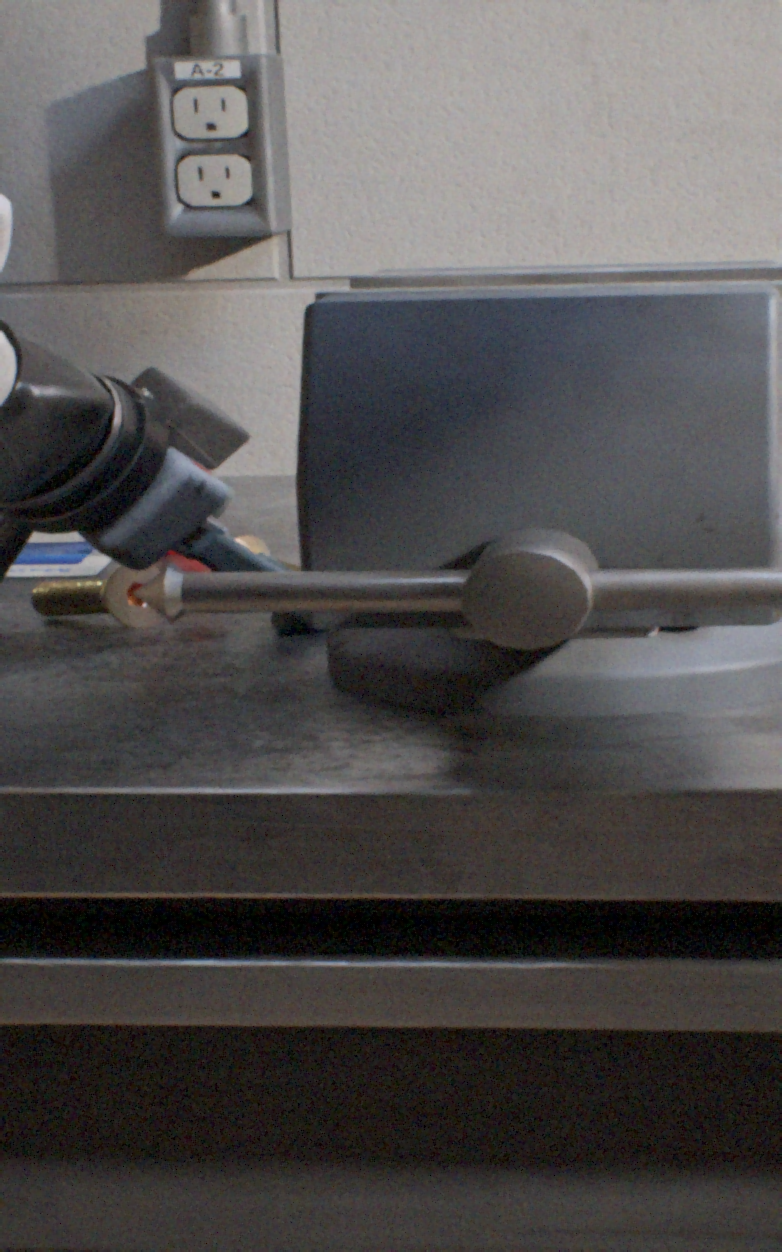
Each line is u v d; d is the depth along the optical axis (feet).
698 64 4.749
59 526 3.316
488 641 3.066
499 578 2.469
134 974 2.816
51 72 4.878
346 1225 2.951
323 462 2.608
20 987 2.834
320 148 4.857
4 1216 2.994
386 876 2.745
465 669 3.035
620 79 4.770
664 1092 2.873
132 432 3.286
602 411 2.592
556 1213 2.920
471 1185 2.924
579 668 3.004
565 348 2.616
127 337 4.979
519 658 3.030
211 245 4.921
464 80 4.800
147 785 2.768
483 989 2.777
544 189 4.830
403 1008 2.792
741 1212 2.896
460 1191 2.927
